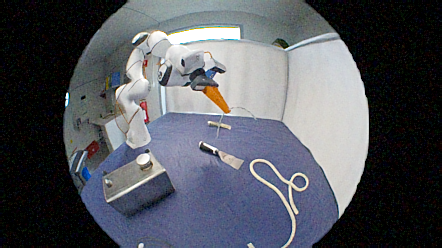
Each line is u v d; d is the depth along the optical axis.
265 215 0.202
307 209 0.150
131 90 0.380
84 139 0.729
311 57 0.336
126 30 0.502
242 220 0.201
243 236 0.145
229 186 0.333
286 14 0.383
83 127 0.703
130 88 0.374
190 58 0.230
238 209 0.242
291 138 0.639
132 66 0.349
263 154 0.498
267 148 0.545
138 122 0.474
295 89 0.674
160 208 0.215
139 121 0.480
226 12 0.777
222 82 0.939
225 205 0.259
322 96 0.347
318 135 0.406
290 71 0.706
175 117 0.974
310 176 0.293
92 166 0.674
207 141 0.611
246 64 0.829
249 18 0.794
